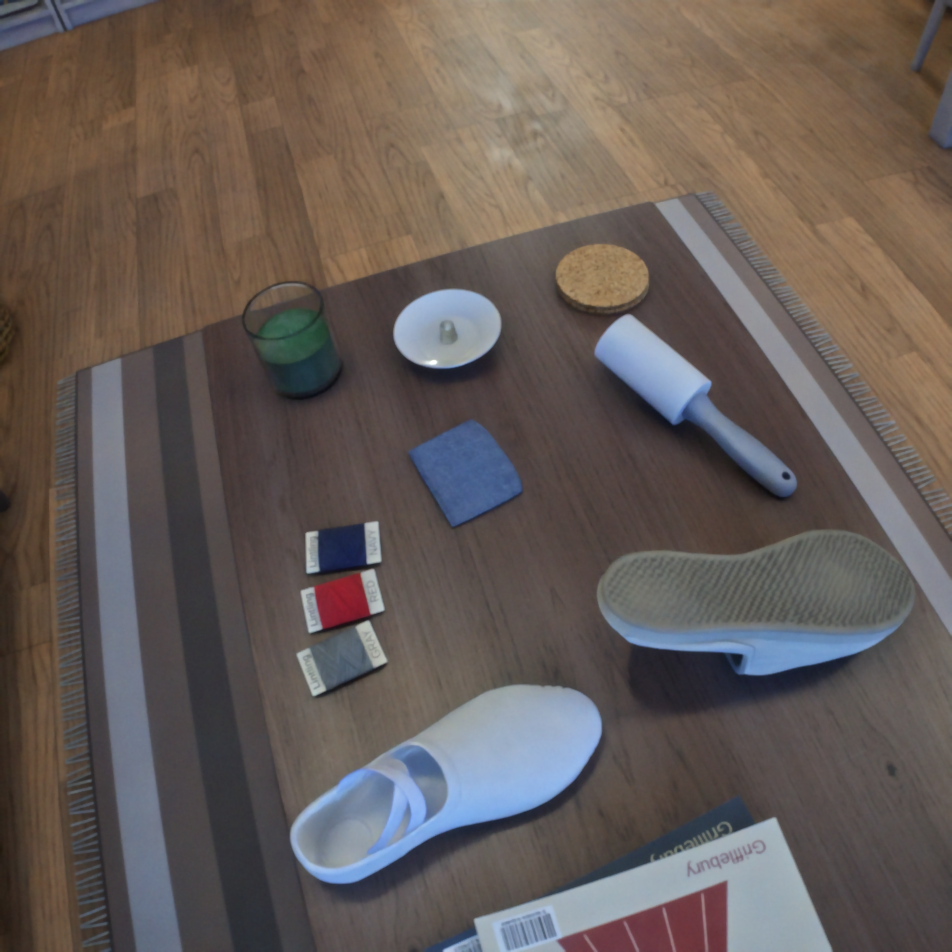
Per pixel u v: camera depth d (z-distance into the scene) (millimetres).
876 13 2036
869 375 1309
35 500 1290
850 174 1616
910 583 592
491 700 575
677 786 563
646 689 606
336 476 736
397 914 527
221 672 1093
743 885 479
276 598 671
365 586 665
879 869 516
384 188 1680
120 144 1902
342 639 636
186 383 1401
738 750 574
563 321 823
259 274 1556
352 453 749
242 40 2166
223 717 1056
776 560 579
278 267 1563
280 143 1821
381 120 1838
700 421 707
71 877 945
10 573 1212
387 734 600
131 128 1942
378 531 694
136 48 2222
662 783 565
